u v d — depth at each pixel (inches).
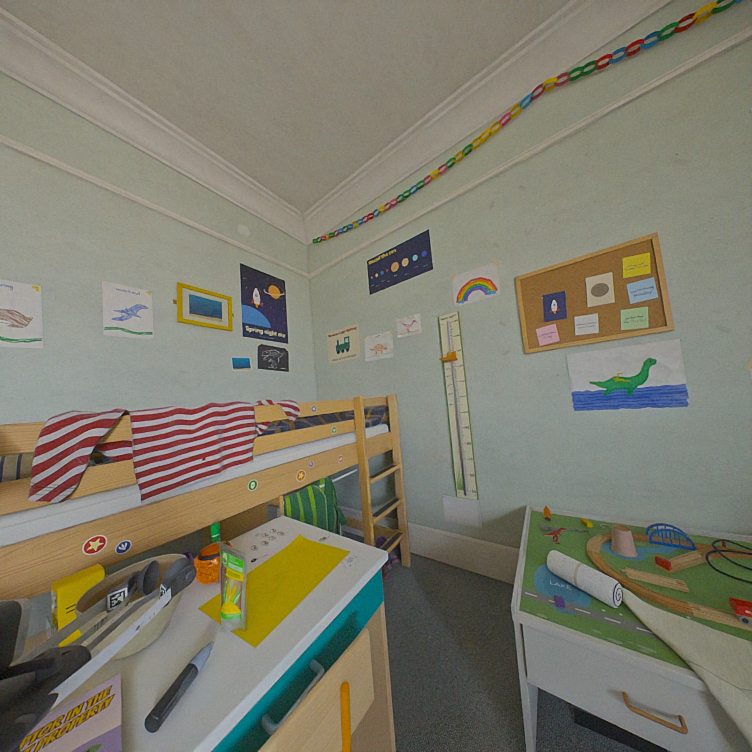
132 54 47.90
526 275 55.37
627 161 46.10
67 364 46.94
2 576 19.14
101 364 50.69
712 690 20.09
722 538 38.16
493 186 60.15
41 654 8.68
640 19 44.53
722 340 39.36
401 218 75.53
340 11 45.20
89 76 49.60
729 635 23.90
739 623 24.64
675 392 42.35
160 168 62.72
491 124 60.45
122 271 54.84
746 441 37.83
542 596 31.35
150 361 57.25
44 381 44.48
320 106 59.93
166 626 18.86
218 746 12.70
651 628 25.27
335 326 91.94
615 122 47.08
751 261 37.65
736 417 38.44
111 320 52.55
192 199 68.22
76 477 22.63
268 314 83.98
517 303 56.98
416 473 71.84
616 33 46.48
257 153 69.70
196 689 14.58
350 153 72.24
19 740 6.87
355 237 86.50
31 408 42.99
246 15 44.58
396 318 76.32
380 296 79.95
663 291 42.89
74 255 49.11
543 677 27.86
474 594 54.45
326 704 15.04
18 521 20.86
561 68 51.61
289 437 42.35
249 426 36.28
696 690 21.13
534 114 55.08
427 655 42.43
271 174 76.46
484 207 61.36
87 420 23.31
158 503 27.48
